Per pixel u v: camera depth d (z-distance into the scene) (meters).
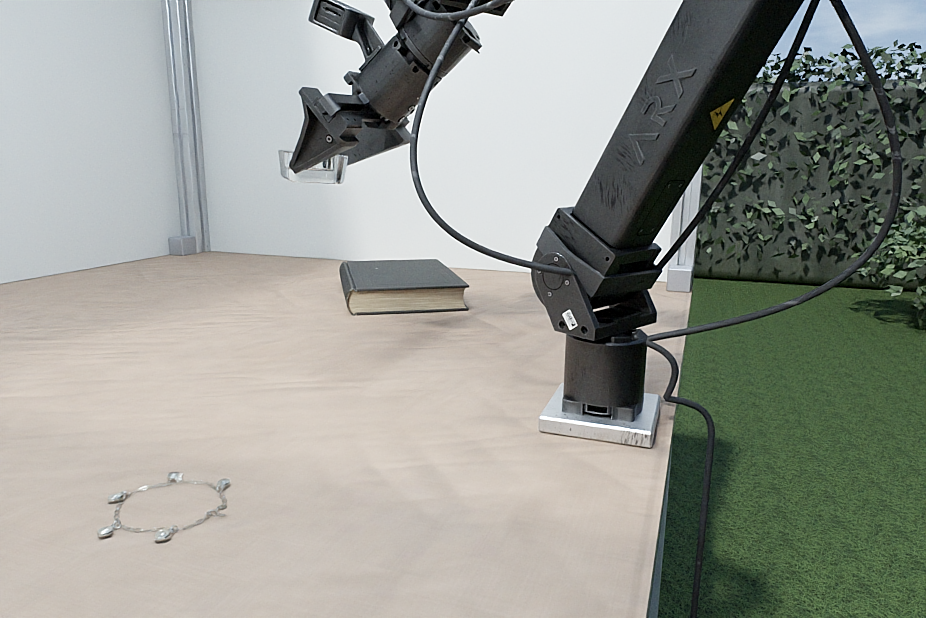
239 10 1.271
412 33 0.564
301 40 1.239
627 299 0.513
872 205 5.389
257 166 1.331
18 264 1.060
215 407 0.535
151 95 1.281
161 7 1.285
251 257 1.333
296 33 1.240
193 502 0.388
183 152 1.349
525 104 1.120
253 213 1.358
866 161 5.170
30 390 0.570
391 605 0.300
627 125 0.429
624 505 0.388
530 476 0.423
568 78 1.087
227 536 0.353
